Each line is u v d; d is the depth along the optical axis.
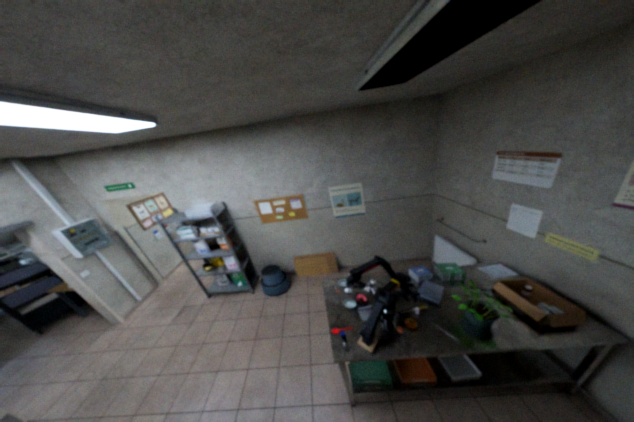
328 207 2.593
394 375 1.475
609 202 1.023
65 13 0.365
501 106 1.444
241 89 0.947
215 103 1.123
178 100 0.970
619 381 1.147
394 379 1.452
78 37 0.433
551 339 1.104
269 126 2.149
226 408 1.581
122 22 0.408
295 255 2.964
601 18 0.749
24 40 0.418
